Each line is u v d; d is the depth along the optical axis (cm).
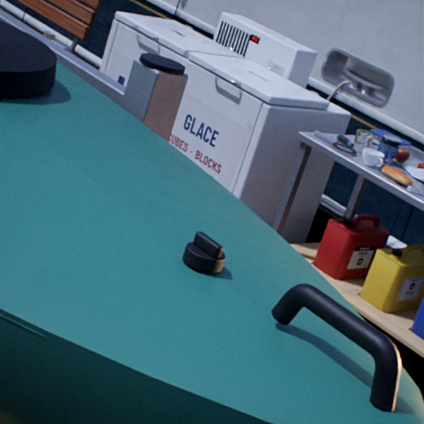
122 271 81.5
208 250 85.0
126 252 84.5
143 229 89.6
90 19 650.2
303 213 527.5
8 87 109.8
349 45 571.2
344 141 471.5
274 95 477.3
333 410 71.2
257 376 72.8
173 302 79.0
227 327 77.6
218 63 506.5
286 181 507.1
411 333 440.8
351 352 80.3
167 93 147.4
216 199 107.6
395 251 450.4
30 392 76.0
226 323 78.1
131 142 114.0
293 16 600.0
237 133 490.5
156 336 74.7
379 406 72.5
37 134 103.3
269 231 107.1
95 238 85.3
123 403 72.8
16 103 110.1
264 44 536.1
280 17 607.2
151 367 71.9
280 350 76.5
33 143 100.6
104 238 85.7
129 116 132.7
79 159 100.6
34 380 75.5
